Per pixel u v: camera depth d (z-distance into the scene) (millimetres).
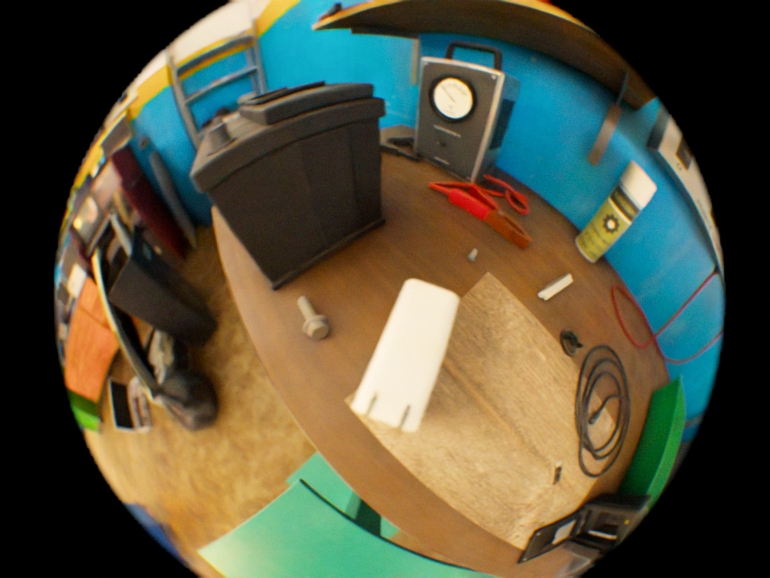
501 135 255
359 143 161
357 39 291
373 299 229
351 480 144
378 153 184
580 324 215
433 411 176
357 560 120
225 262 254
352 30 157
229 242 273
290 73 606
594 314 222
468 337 210
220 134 83
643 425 114
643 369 167
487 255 262
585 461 125
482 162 289
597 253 250
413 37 216
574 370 186
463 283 241
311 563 105
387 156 384
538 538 76
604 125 122
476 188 303
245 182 119
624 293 238
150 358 650
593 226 236
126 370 765
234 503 553
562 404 169
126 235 353
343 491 698
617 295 240
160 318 622
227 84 691
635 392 152
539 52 97
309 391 183
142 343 729
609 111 89
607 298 236
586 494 95
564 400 171
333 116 120
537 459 142
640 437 103
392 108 484
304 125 113
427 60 184
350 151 163
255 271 246
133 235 429
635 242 197
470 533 107
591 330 211
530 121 251
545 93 174
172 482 448
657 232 132
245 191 126
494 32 95
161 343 708
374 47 303
